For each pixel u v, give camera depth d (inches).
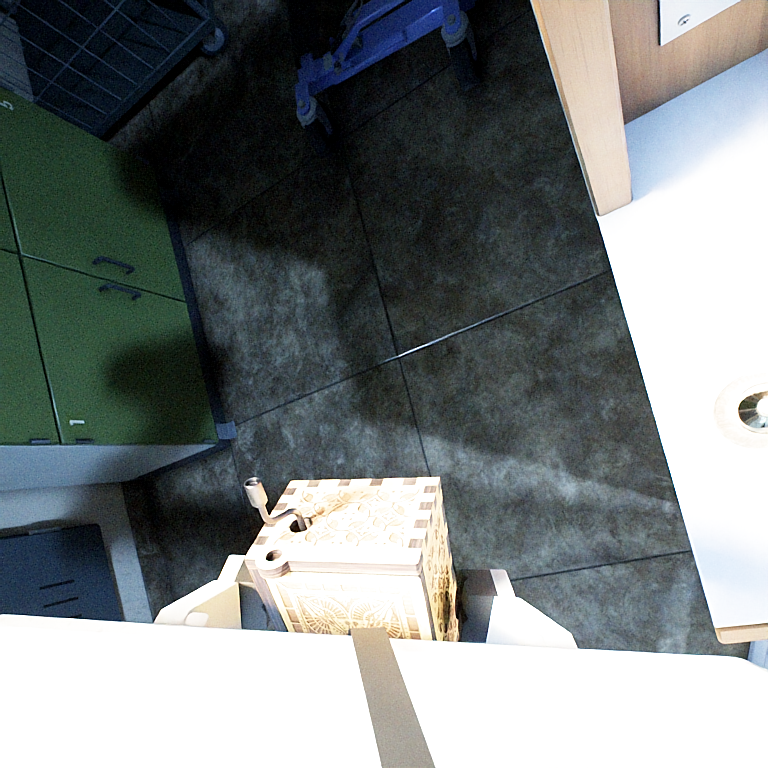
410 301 54.83
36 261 49.46
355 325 58.14
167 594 75.31
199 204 67.70
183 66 67.19
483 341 51.52
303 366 61.87
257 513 66.97
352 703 4.39
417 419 55.51
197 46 65.83
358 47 51.32
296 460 63.41
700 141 14.44
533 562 50.86
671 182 14.83
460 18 44.75
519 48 47.79
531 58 47.37
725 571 14.94
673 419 15.27
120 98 64.26
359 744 4.04
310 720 4.22
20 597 55.42
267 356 64.28
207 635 5.05
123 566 70.92
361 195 56.56
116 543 70.87
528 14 47.21
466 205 51.23
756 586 14.62
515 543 51.56
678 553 44.91
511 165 48.92
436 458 54.83
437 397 54.25
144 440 55.11
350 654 4.88
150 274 61.25
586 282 46.67
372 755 3.96
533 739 4.13
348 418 59.50
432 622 6.05
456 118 51.02
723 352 14.56
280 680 4.58
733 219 14.22
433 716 4.30
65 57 68.75
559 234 47.41
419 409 55.31
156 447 58.02
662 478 45.02
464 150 50.90
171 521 74.74
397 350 56.09
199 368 64.42
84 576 61.78
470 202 51.02
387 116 54.42
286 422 63.68
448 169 51.80
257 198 63.20
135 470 67.53
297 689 4.50
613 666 4.85
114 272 56.90
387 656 4.71
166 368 59.96
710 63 13.60
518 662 4.86
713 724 4.31
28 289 48.26
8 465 49.83
